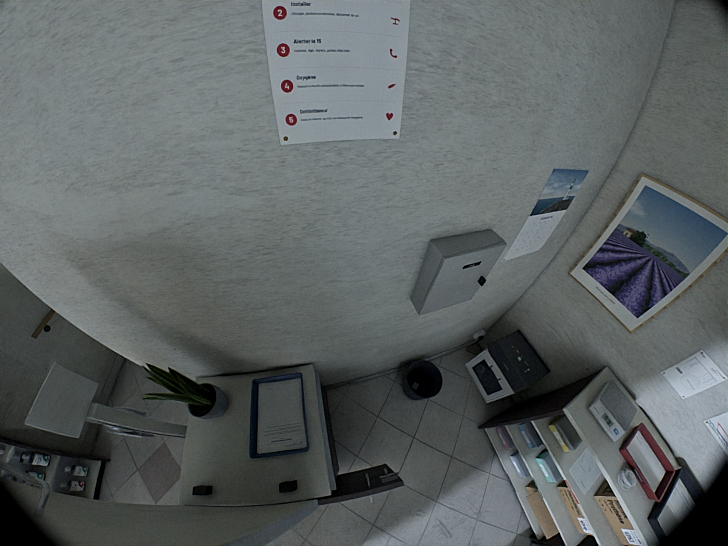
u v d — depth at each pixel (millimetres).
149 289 394
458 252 483
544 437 590
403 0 199
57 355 693
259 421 663
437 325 987
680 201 333
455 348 1510
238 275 437
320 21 201
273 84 237
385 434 1085
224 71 210
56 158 176
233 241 378
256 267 436
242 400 728
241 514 270
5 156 123
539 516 452
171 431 540
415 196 420
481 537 515
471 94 305
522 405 982
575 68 291
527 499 546
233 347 650
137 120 206
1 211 155
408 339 1006
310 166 327
